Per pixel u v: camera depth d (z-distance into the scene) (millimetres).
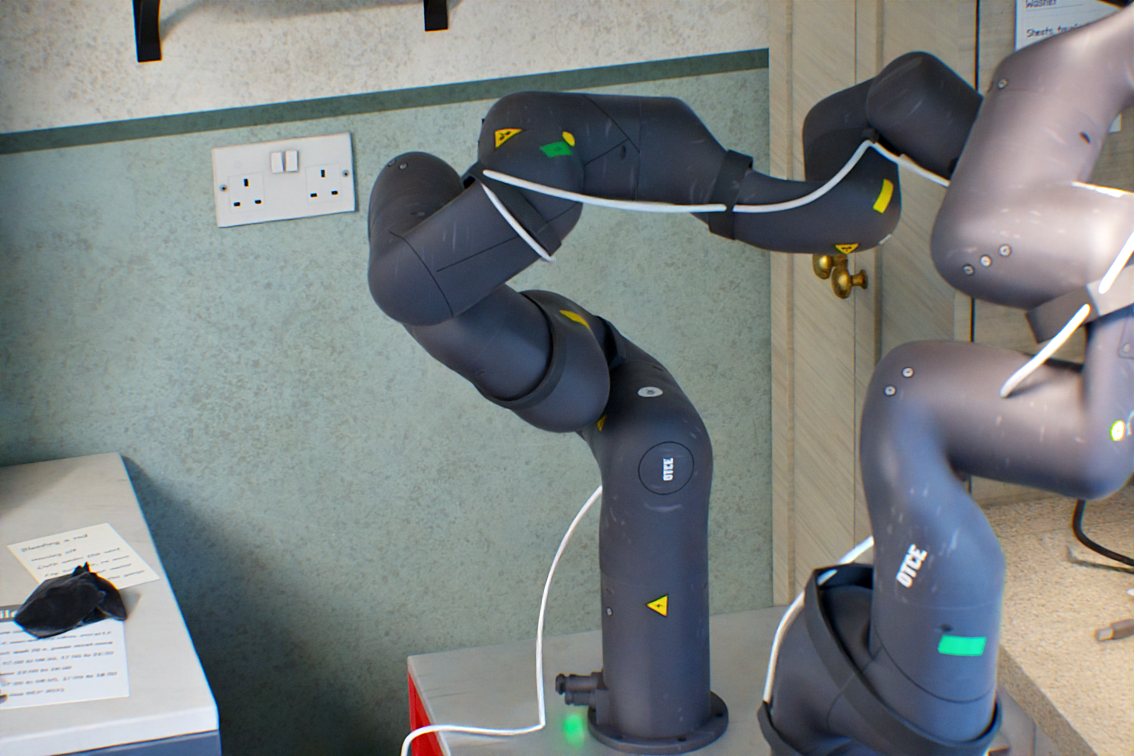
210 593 3615
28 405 3483
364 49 3440
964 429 2132
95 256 3444
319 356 3549
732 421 3708
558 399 2784
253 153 3439
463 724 2973
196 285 3484
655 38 3521
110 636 3104
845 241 2644
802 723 2244
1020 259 2093
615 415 2836
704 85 3554
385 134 3480
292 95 3438
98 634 3109
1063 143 2131
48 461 3487
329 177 3470
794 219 2627
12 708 2980
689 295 3638
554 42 3492
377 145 3482
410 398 3595
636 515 2836
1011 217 2098
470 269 2628
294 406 3562
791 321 3607
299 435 3576
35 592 3172
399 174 2714
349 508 3622
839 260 3382
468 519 3665
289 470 3588
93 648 3083
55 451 3509
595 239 3585
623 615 2883
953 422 2134
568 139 2636
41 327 3456
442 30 3455
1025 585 3005
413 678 3078
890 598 2137
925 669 2137
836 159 2644
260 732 3692
